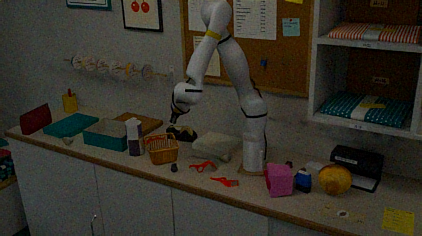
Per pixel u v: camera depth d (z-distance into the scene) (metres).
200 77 1.543
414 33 1.395
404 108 1.534
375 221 1.502
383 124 1.464
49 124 2.391
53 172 2.224
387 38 1.365
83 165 2.072
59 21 2.501
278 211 1.573
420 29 1.450
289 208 1.589
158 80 2.115
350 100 1.622
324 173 1.638
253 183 1.756
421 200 1.610
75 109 2.548
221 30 1.539
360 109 1.535
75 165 2.105
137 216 1.997
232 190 1.713
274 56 1.872
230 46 1.618
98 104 2.581
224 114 2.132
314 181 1.756
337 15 1.636
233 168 1.875
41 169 2.271
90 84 2.555
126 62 2.345
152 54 2.232
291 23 1.779
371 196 1.644
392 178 1.759
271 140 2.045
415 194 1.648
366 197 1.639
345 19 1.632
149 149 2.069
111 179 1.999
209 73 2.075
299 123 1.938
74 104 2.535
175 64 2.179
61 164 2.162
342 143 1.865
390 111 1.513
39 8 2.550
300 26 1.766
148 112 2.393
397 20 1.541
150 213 1.942
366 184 1.700
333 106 1.573
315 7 1.422
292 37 1.800
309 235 1.559
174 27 2.102
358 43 1.390
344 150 1.741
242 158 1.957
